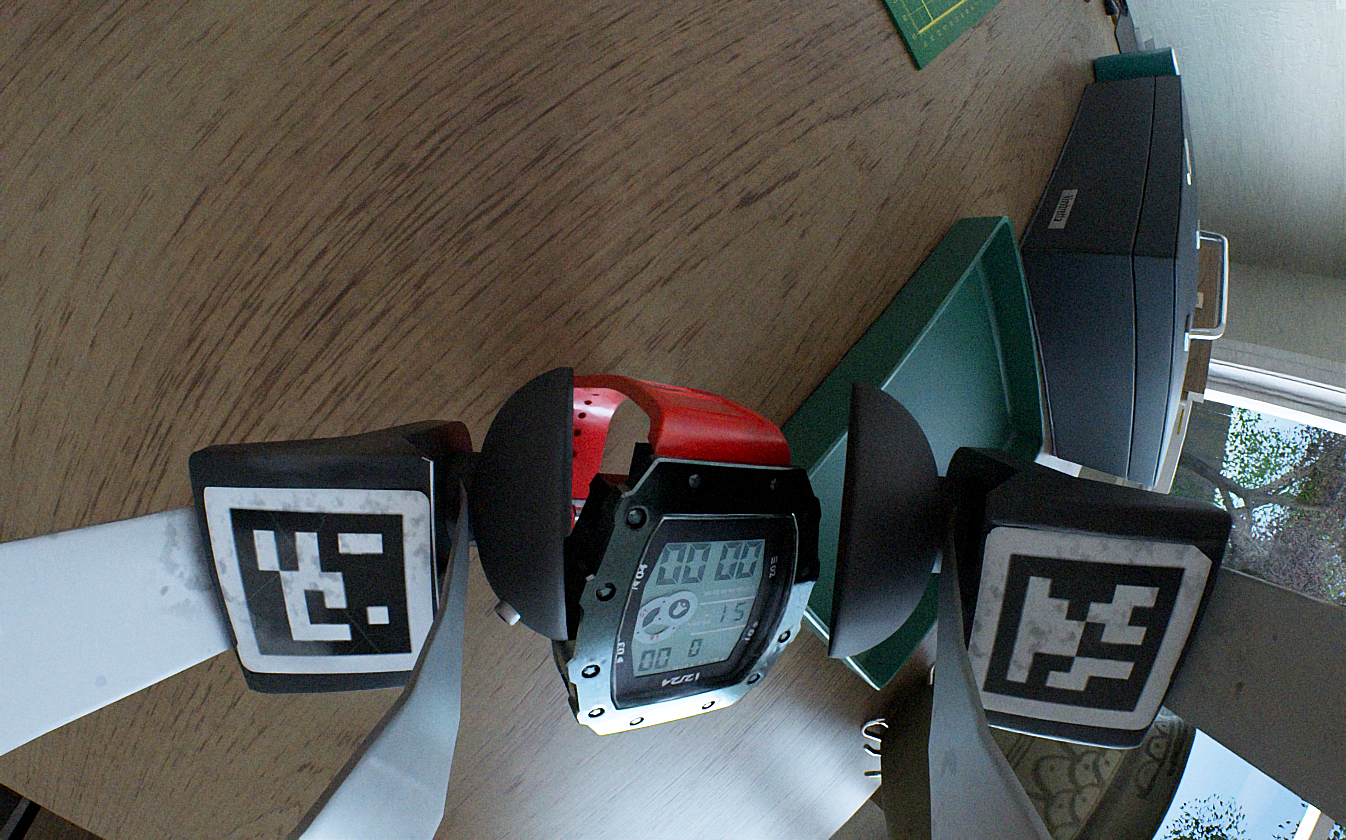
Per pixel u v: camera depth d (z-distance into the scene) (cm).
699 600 6.7
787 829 27.8
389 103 8.7
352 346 9.7
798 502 7.0
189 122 6.1
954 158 19.6
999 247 19.7
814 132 15.0
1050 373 29.3
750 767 22.0
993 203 22.2
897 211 18.0
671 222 13.2
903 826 19.6
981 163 21.0
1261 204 65.9
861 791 33.2
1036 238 23.6
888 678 21.8
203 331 7.6
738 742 20.7
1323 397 50.1
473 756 13.3
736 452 6.7
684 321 14.1
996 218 18.2
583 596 5.3
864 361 16.6
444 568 5.4
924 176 18.6
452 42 9.0
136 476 6.9
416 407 10.8
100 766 5.2
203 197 6.9
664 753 18.1
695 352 14.5
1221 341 78.6
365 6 7.6
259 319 8.3
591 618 5.4
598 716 6.0
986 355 23.6
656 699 6.6
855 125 15.9
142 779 6.3
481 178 10.3
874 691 27.1
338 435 9.8
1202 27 50.0
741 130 13.6
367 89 8.3
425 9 8.4
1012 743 17.4
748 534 6.9
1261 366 66.6
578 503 12.6
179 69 5.5
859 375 16.2
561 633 5.2
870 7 15.2
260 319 8.3
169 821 6.6
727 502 6.3
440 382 11.0
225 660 8.6
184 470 7.7
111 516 6.5
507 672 13.4
